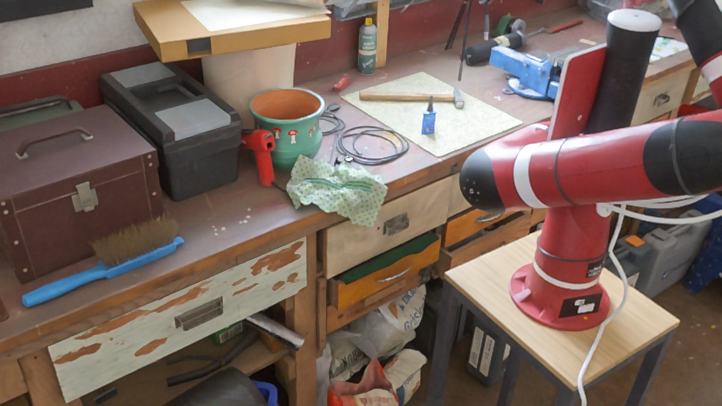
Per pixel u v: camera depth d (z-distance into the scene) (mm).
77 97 1613
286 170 1609
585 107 1142
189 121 1465
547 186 1020
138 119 1451
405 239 1752
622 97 1114
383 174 1614
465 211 1912
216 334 1732
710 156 827
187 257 1331
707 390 2218
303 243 1518
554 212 1294
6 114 1467
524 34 2292
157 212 1372
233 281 1435
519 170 1061
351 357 2167
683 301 2576
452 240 1920
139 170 1294
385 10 2043
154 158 1303
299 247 1516
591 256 1282
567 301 1322
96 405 1595
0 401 1209
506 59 2069
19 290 1236
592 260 1284
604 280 1468
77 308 1203
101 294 1235
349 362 2165
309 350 1766
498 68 2173
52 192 1198
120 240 1261
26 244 1217
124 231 1288
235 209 1472
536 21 2562
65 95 1593
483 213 1957
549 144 1039
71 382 1288
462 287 1432
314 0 1552
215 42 1438
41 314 1187
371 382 1949
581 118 1152
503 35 2393
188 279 1342
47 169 1224
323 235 1563
